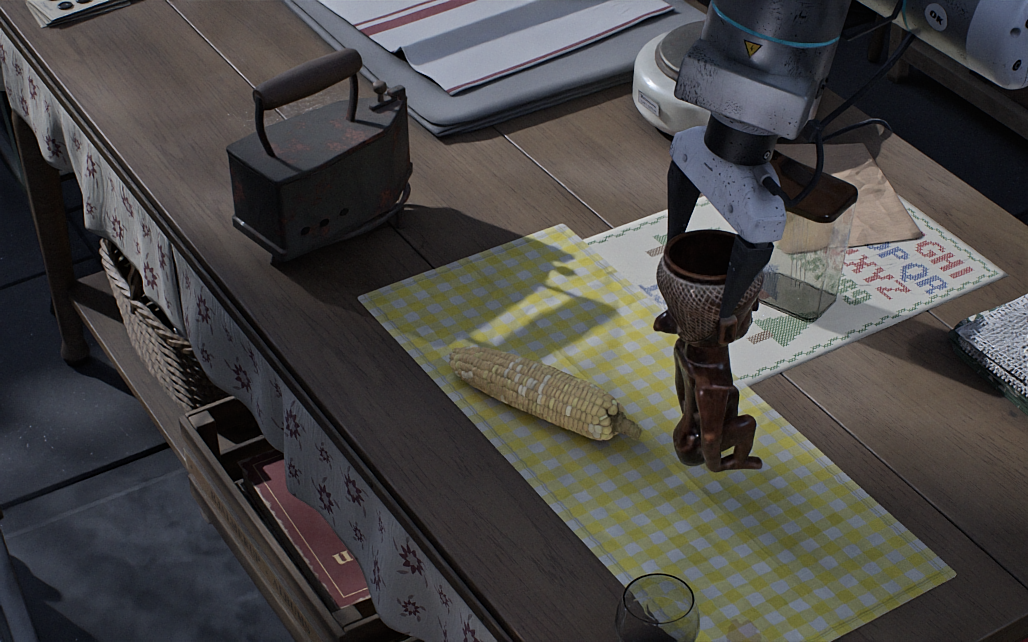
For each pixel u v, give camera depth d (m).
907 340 1.783
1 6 2.370
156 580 2.612
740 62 1.340
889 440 1.667
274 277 1.878
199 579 2.614
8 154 3.117
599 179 2.013
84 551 2.659
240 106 2.149
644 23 2.264
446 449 1.667
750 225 1.392
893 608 1.500
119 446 2.843
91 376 2.981
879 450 1.657
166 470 2.798
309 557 2.301
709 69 1.333
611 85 2.167
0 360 3.018
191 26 2.314
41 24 2.323
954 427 1.680
